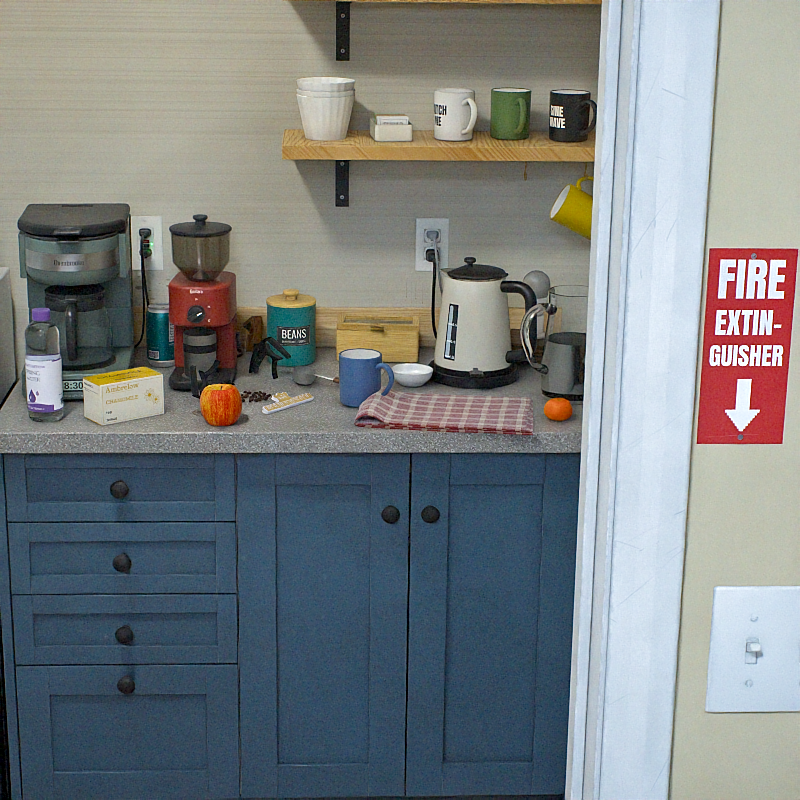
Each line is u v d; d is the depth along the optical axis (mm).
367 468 3137
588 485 1433
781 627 1420
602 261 1378
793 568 1411
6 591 3173
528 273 3521
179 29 3458
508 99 3380
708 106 1281
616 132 1348
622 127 1321
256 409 3200
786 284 1340
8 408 3184
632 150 1304
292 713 3281
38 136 3506
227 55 3477
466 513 3180
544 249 3623
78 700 3252
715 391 1362
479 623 3245
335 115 3352
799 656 1430
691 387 1345
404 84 3510
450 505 3174
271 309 3468
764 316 1346
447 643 3254
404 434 3079
